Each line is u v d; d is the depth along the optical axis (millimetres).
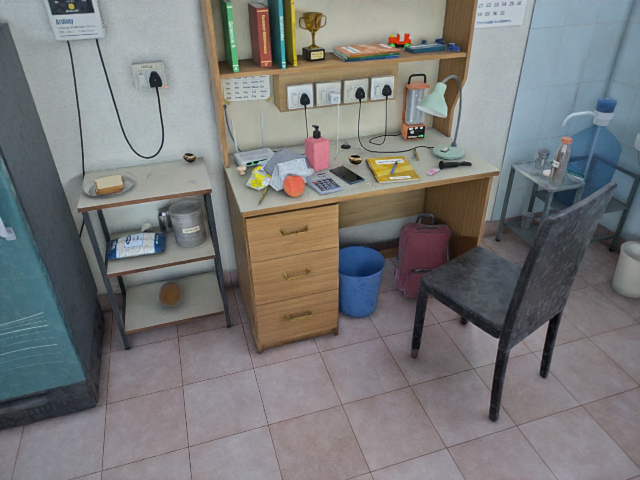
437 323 2381
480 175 2044
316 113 2280
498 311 1774
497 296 1846
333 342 2281
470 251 2104
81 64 1900
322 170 2085
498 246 2939
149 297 2388
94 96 1972
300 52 2114
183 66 2016
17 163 1540
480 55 2405
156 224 2341
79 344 1866
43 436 1879
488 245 2949
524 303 1609
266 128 2243
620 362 2156
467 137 2633
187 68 2024
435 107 1913
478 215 2240
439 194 2553
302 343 2278
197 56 2012
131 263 2079
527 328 1748
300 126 2289
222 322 2406
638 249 2553
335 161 2162
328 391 2042
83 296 2060
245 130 2218
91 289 2228
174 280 2500
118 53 1919
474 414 1937
